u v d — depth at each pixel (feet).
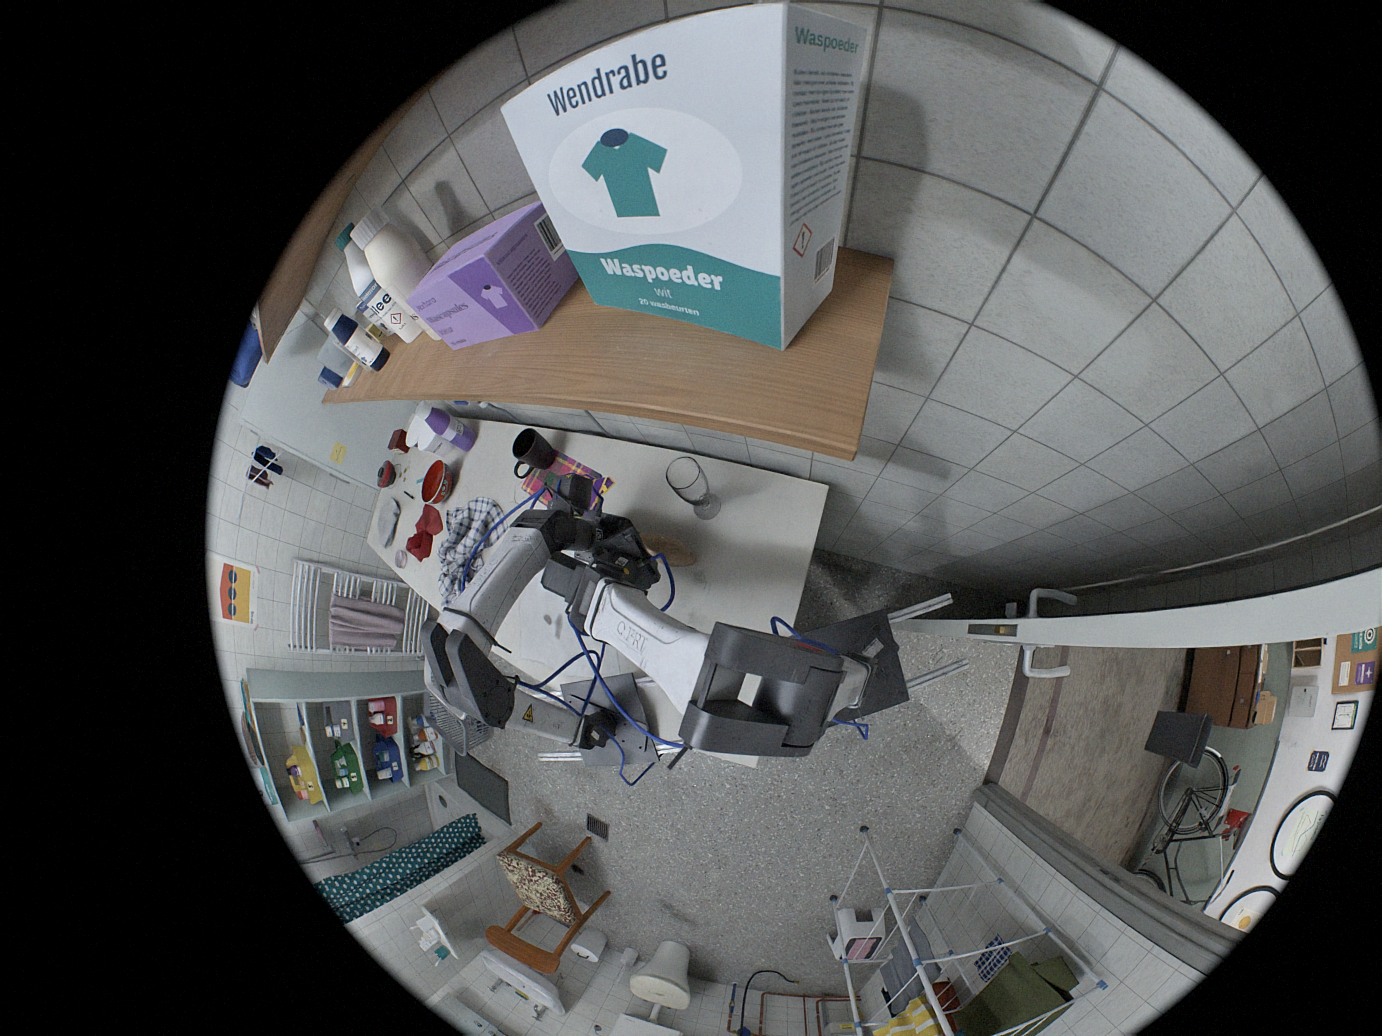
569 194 0.335
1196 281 0.281
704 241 0.445
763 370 0.676
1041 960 1.076
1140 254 0.362
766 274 0.488
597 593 1.025
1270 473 0.505
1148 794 4.150
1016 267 0.657
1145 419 0.906
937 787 4.515
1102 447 1.217
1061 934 1.205
